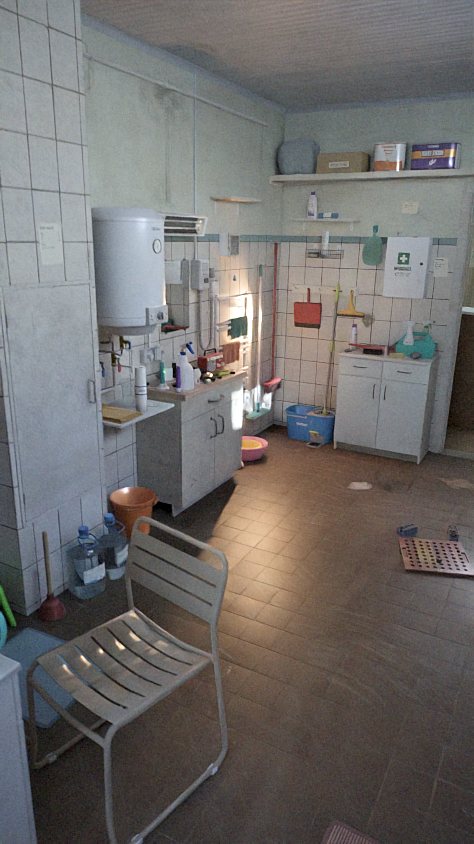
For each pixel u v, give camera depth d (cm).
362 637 268.6
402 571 322.6
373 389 473.4
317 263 510.9
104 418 316.6
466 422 567.1
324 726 219.3
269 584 308.5
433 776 199.8
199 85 380.2
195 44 327.1
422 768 202.6
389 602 294.9
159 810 186.2
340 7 271.6
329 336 522.8
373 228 480.7
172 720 220.9
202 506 396.4
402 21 287.8
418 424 467.0
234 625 275.5
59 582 295.5
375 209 476.7
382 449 486.7
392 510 395.1
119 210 285.4
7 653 254.0
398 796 192.3
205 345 437.8
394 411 473.6
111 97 313.1
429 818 185.1
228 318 461.9
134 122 331.9
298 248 515.6
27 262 246.7
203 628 273.1
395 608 290.2
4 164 229.4
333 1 264.9
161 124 352.8
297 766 202.6
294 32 305.5
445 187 448.3
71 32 247.9
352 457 489.7
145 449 378.1
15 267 241.6
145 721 220.3
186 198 387.3
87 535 308.9
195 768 201.2
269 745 210.9
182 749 208.6
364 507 398.8
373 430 486.2
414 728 219.1
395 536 360.5
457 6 268.3
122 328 304.4
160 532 360.8
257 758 205.4
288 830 180.6
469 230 448.4
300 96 443.5
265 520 378.2
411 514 389.6
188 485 378.2
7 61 223.4
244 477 445.4
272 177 481.7
